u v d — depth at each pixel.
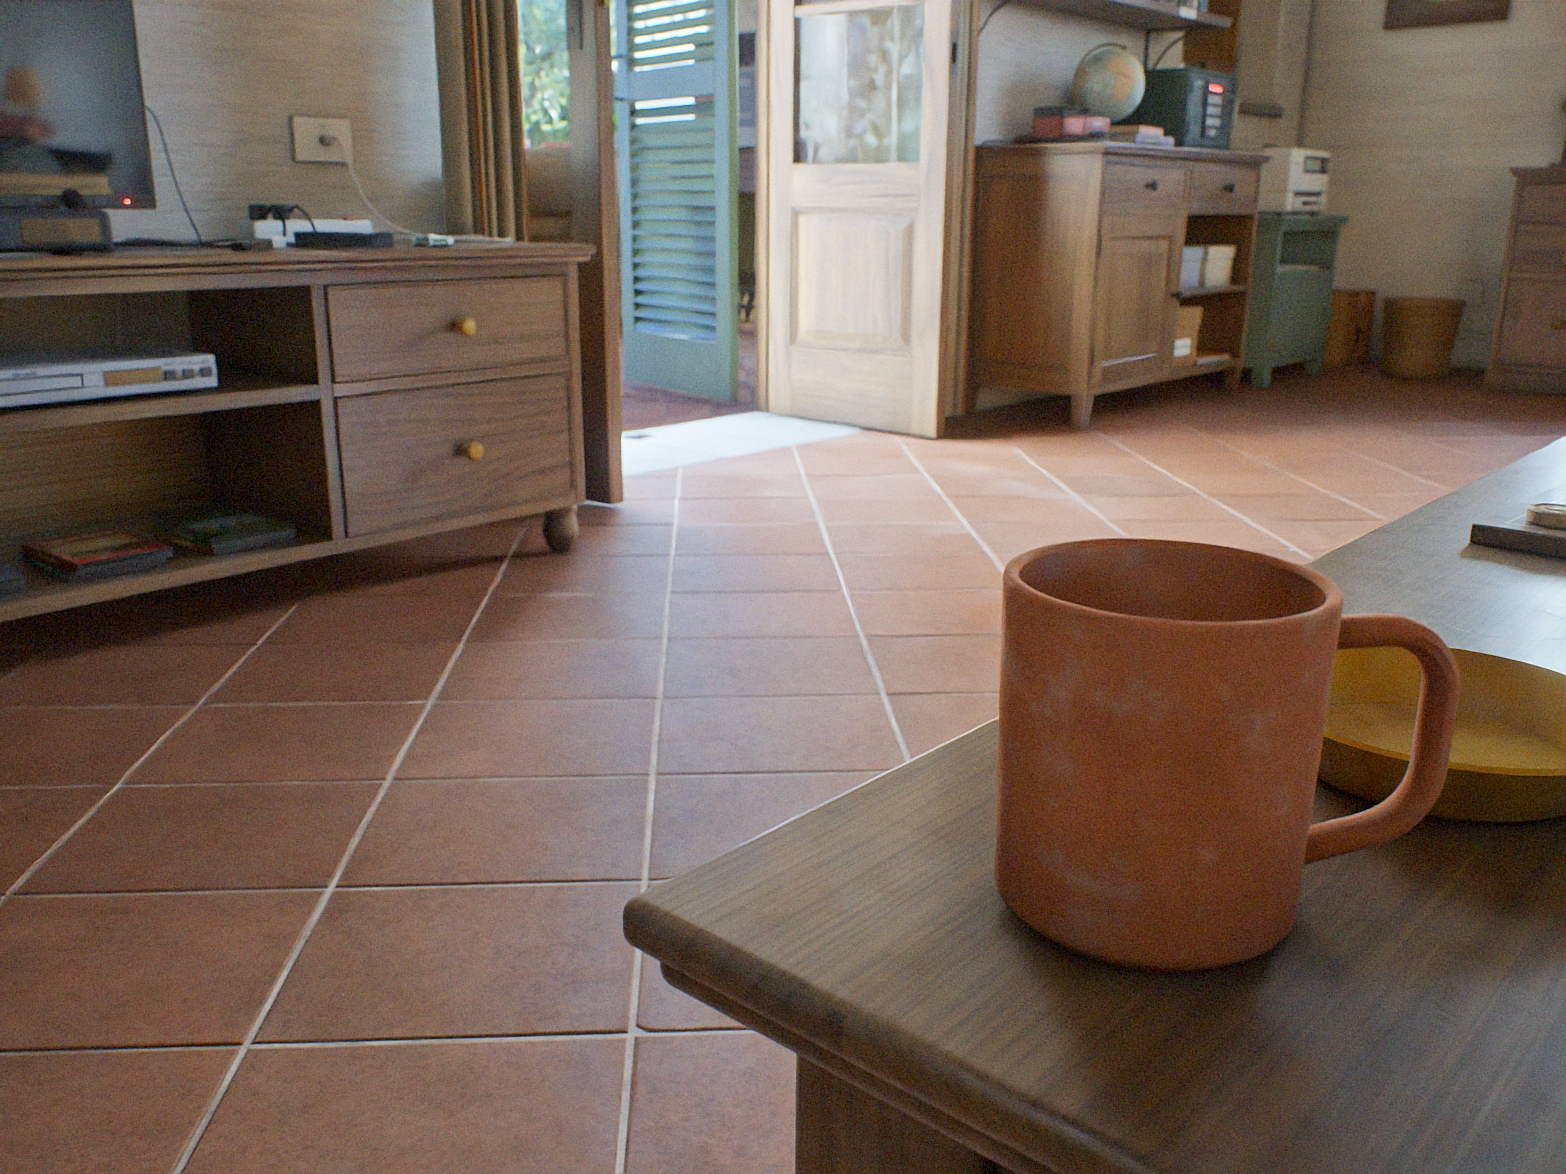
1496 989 0.331
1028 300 3.952
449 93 2.557
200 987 1.123
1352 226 5.707
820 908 0.366
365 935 1.205
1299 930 0.357
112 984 1.126
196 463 2.356
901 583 2.331
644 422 4.015
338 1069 1.019
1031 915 0.347
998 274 4.001
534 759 1.586
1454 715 0.347
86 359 1.898
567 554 2.504
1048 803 0.334
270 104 2.405
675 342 4.489
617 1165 0.922
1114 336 3.948
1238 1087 0.293
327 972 1.147
